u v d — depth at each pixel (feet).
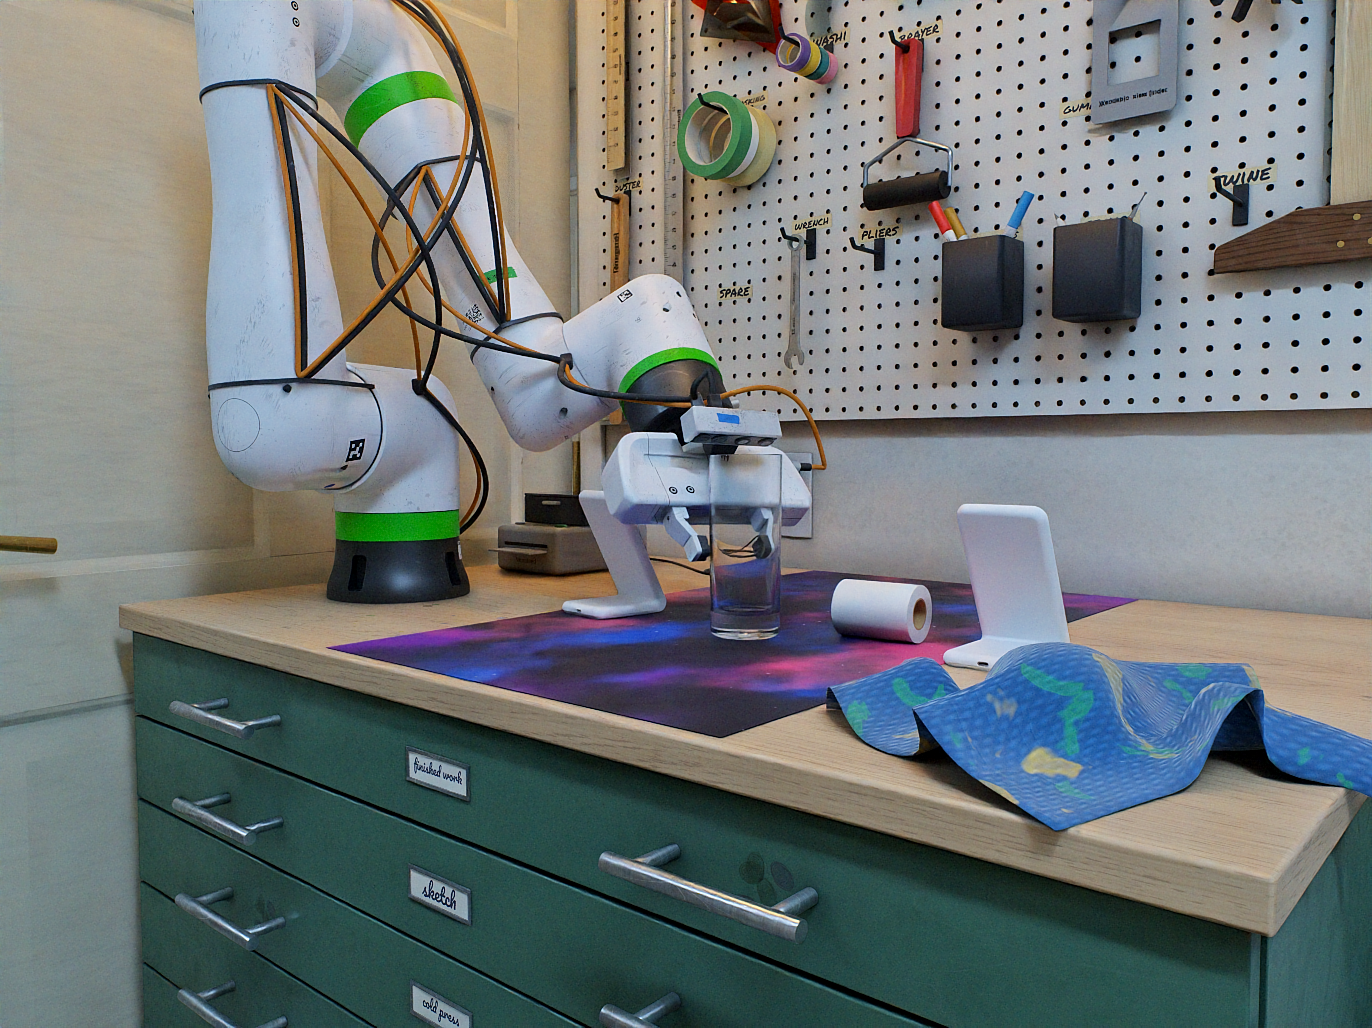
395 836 2.669
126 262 3.850
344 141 3.091
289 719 2.993
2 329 3.552
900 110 4.108
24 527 3.618
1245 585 3.548
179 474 4.024
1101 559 3.857
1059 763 1.727
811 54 4.234
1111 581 3.837
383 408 3.466
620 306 3.430
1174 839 1.458
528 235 5.349
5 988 3.633
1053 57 3.818
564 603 3.451
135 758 3.931
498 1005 2.423
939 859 1.672
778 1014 1.895
